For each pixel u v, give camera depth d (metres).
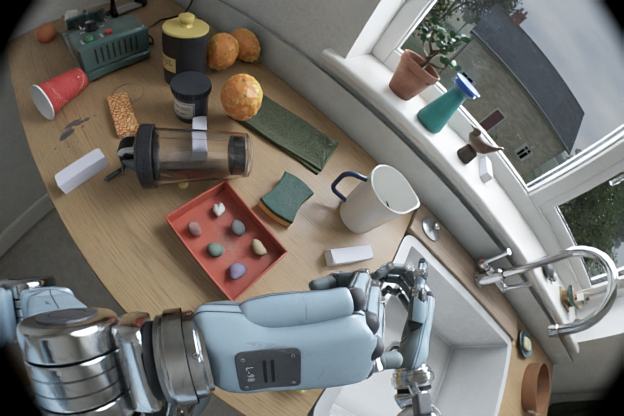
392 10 0.436
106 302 0.773
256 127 0.451
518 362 0.498
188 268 0.295
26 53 0.256
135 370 0.085
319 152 0.497
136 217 0.289
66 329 0.065
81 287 0.736
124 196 0.292
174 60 0.365
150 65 0.418
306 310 0.129
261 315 0.125
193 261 0.302
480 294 0.529
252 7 0.504
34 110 0.246
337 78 0.528
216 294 0.296
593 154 0.361
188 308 0.271
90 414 0.055
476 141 0.460
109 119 0.325
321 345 0.123
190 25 0.341
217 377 0.109
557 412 0.610
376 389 0.521
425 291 0.312
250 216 0.360
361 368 0.132
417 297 0.306
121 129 0.317
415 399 0.182
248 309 0.127
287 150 0.462
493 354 0.532
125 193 0.294
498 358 0.506
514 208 0.568
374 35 0.494
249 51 0.508
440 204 0.549
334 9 0.415
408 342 0.282
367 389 0.513
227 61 0.445
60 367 0.054
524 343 0.516
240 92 0.345
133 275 0.254
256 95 0.367
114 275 0.241
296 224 0.404
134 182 0.308
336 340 0.125
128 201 0.292
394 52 0.544
